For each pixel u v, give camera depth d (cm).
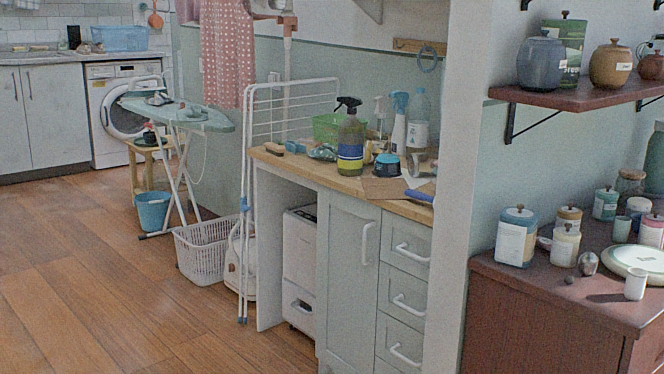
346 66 254.0
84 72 450.9
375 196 179.8
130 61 468.2
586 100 116.5
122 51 478.1
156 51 489.0
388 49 234.0
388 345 191.8
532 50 121.4
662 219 145.7
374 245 186.9
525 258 134.8
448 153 138.5
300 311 240.3
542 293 127.0
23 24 461.8
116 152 479.5
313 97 274.8
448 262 144.8
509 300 135.1
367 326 197.1
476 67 128.3
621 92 127.5
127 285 294.5
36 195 415.8
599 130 170.7
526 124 143.8
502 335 138.5
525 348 134.2
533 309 130.7
